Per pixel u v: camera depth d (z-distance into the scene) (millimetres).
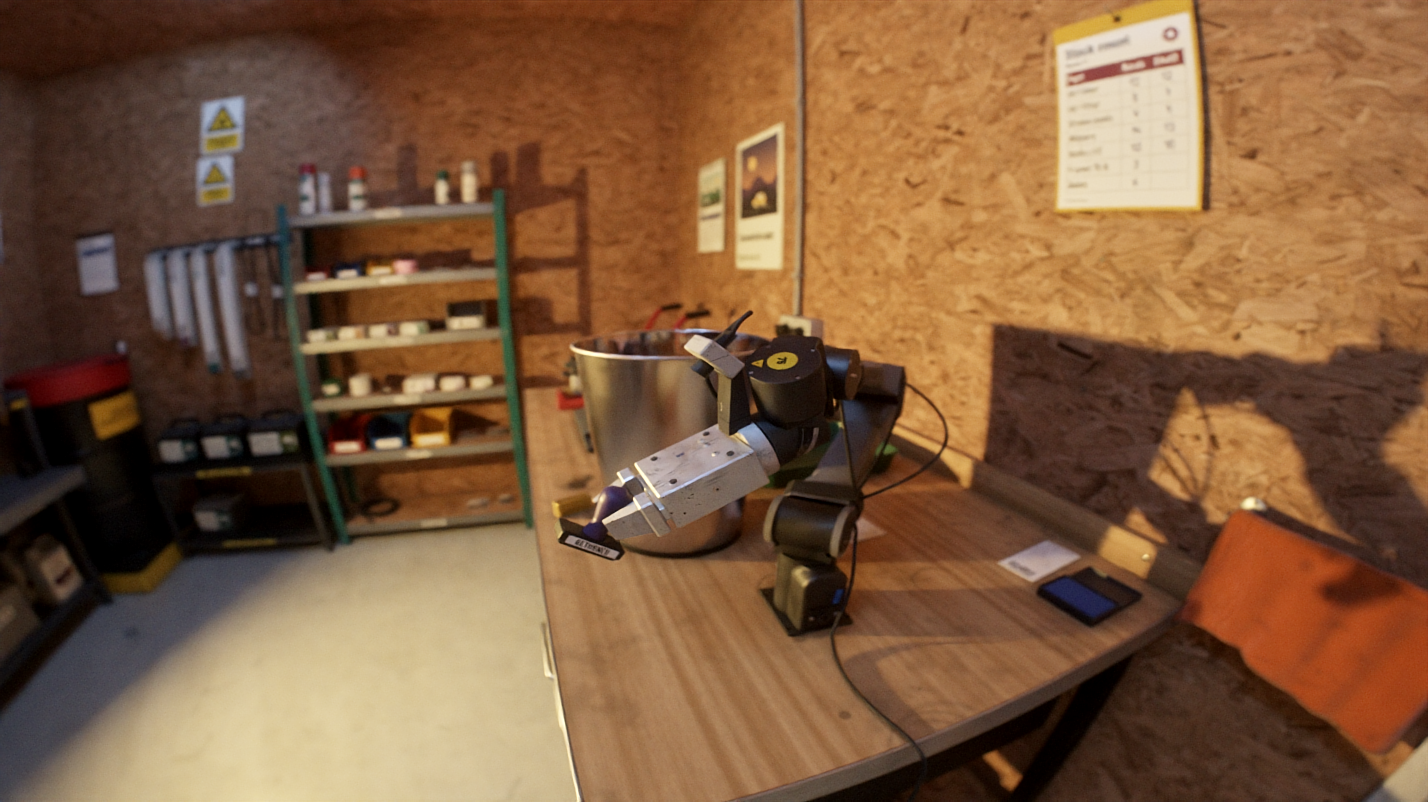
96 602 1438
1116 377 645
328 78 1779
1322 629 331
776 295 1629
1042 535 736
